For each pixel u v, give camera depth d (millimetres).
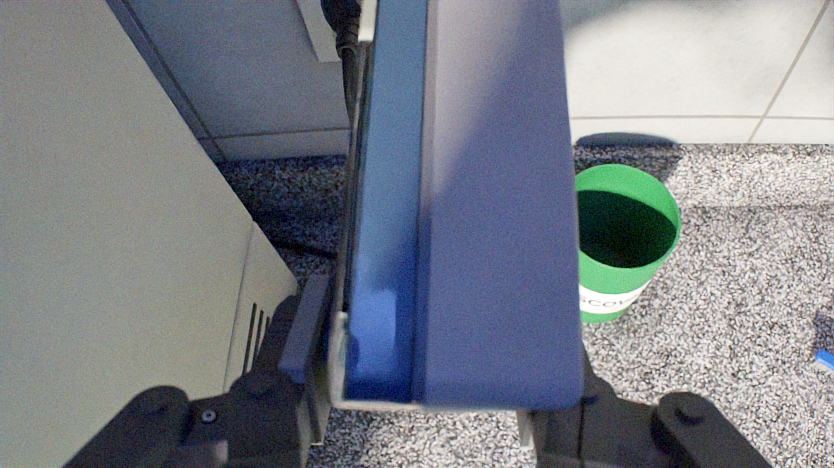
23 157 145
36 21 147
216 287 275
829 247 386
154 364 215
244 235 313
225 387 282
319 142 386
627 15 274
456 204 83
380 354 75
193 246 253
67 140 166
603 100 335
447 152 86
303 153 398
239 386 94
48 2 152
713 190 397
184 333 241
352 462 358
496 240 82
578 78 319
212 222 273
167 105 230
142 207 211
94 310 178
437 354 76
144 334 209
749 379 348
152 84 217
